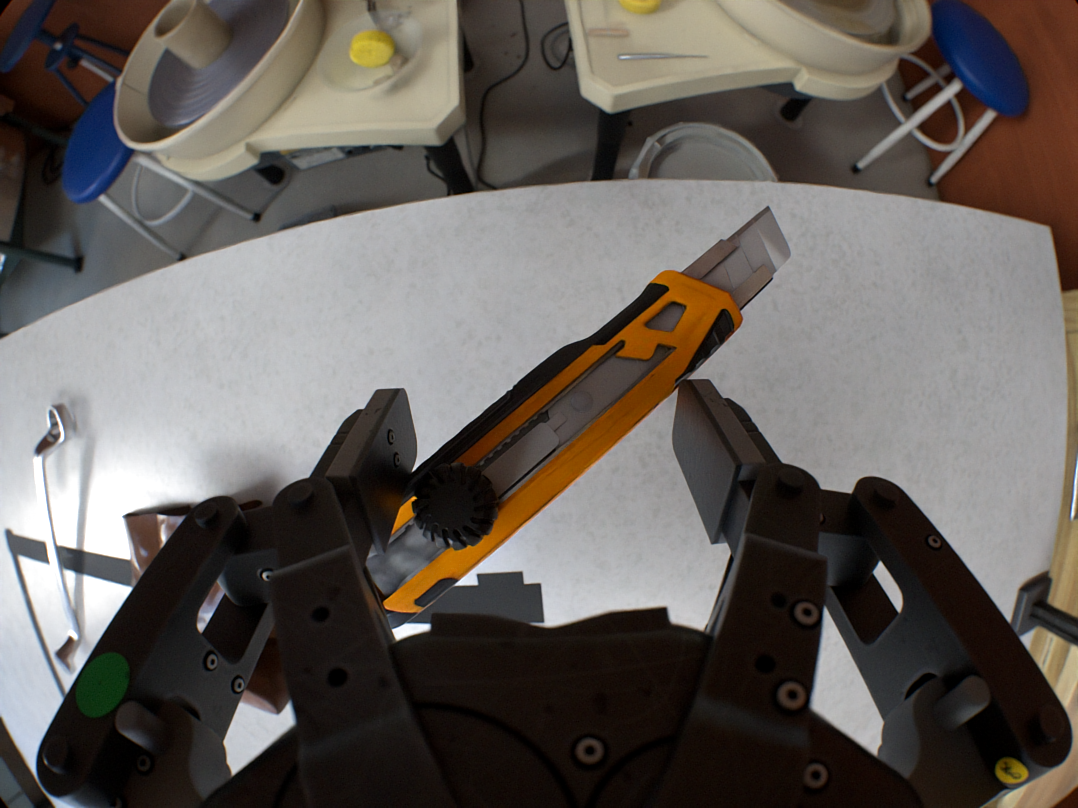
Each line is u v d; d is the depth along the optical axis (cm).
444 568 10.0
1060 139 46.6
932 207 25.9
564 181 100.3
